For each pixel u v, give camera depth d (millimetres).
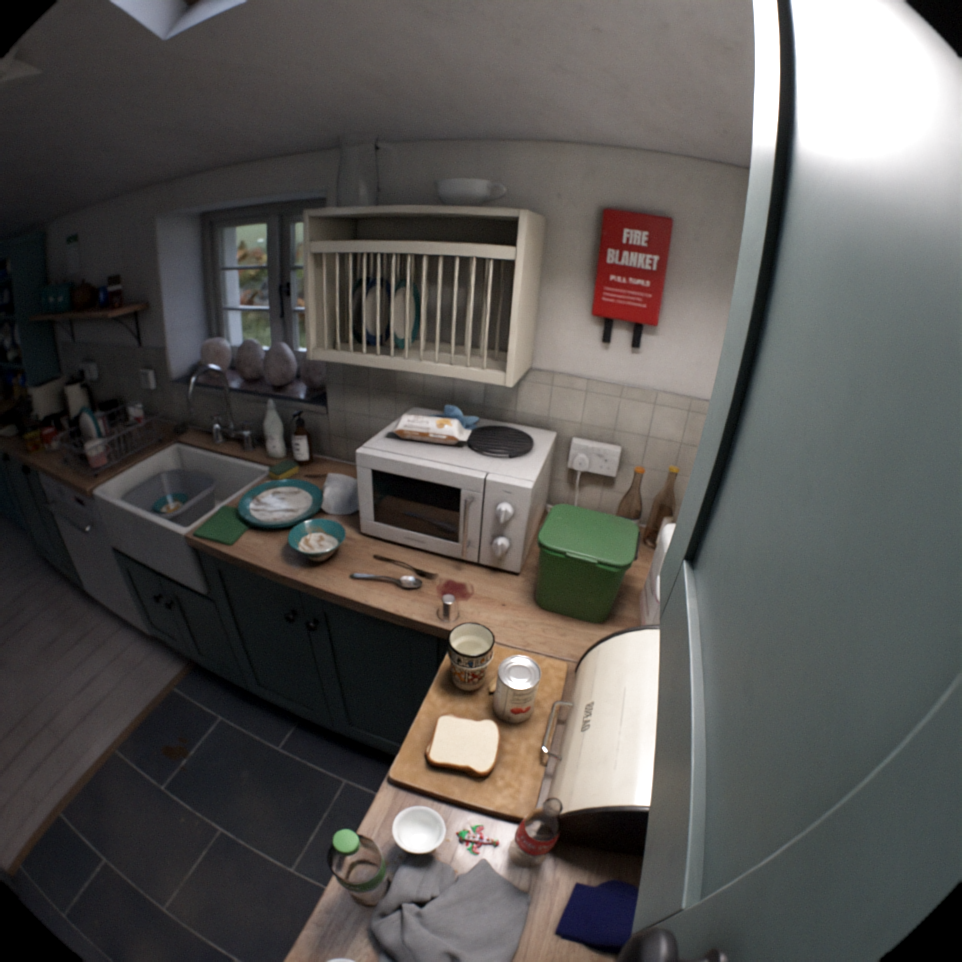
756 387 258
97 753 1282
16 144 903
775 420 217
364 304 1164
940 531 79
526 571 1224
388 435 1276
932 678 68
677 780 203
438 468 1131
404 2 636
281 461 1673
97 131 1002
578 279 1204
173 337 1790
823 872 66
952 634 66
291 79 890
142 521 1309
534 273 1132
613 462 1352
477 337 1362
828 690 113
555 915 489
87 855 889
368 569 1185
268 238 1720
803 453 176
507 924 463
